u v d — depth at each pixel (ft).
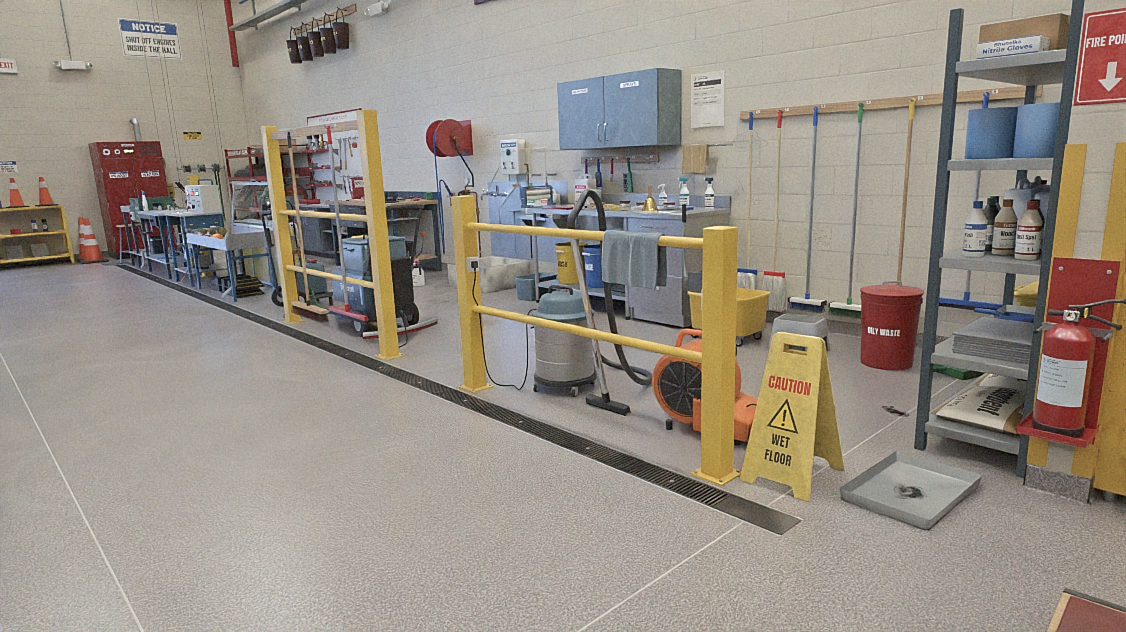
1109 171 7.752
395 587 7.325
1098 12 7.567
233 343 18.025
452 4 25.475
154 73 38.986
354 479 9.899
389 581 7.435
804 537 7.981
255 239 23.762
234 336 18.790
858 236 15.916
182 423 12.380
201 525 8.767
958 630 6.357
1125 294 7.970
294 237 25.079
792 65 16.349
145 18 38.328
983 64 8.711
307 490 9.614
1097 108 7.729
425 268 29.839
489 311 12.857
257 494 9.551
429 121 27.934
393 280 17.851
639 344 10.201
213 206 27.515
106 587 7.519
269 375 15.086
